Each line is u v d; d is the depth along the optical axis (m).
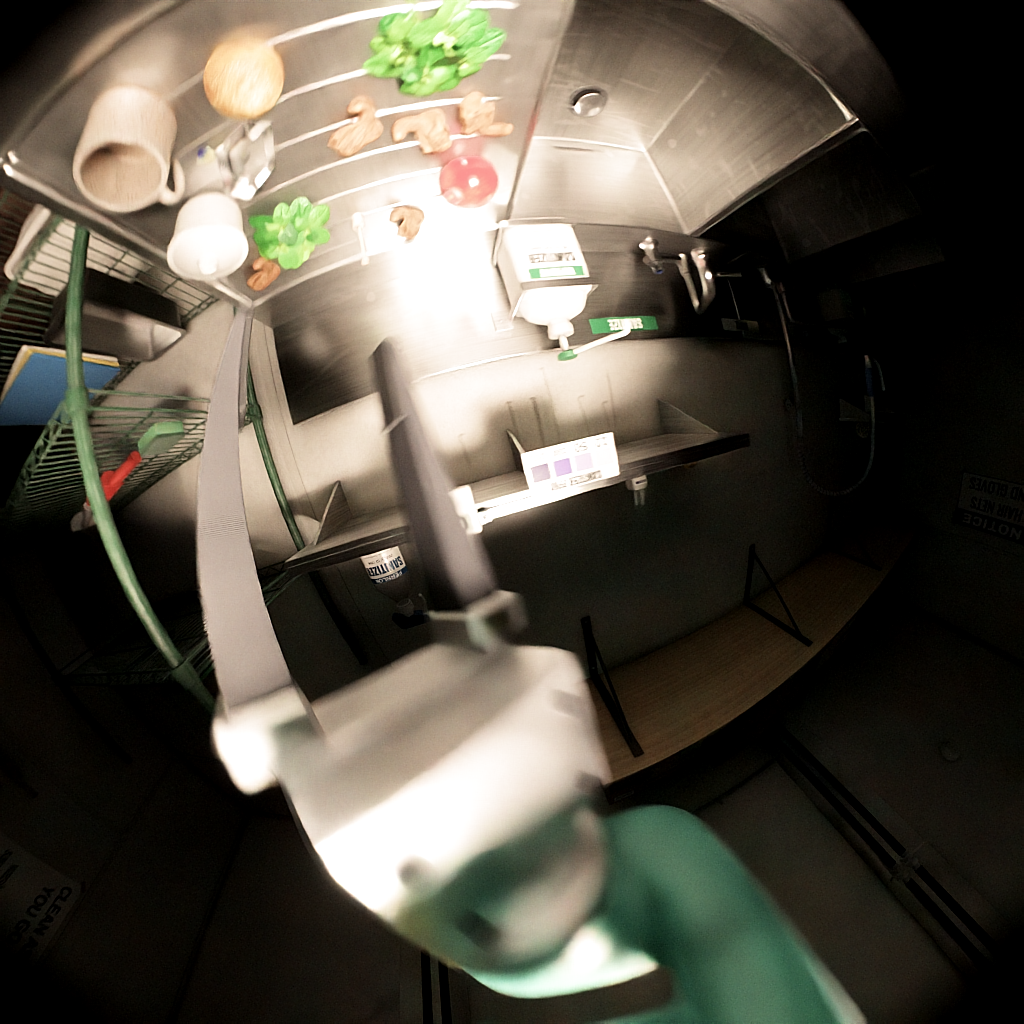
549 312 0.465
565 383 0.640
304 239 0.255
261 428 0.531
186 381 0.460
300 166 0.142
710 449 0.465
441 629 0.083
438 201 0.302
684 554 0.826
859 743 0.635
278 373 0.522
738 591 0.929
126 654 0.303
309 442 0.582
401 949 0.355
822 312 0.606
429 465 0.081
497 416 0.638
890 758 0.438
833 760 0.635
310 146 0.121
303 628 0.699
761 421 0.752
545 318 0.483
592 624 0.836
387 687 0.063
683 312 0.599
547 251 0.399
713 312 0.608
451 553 0.078
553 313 0.468
